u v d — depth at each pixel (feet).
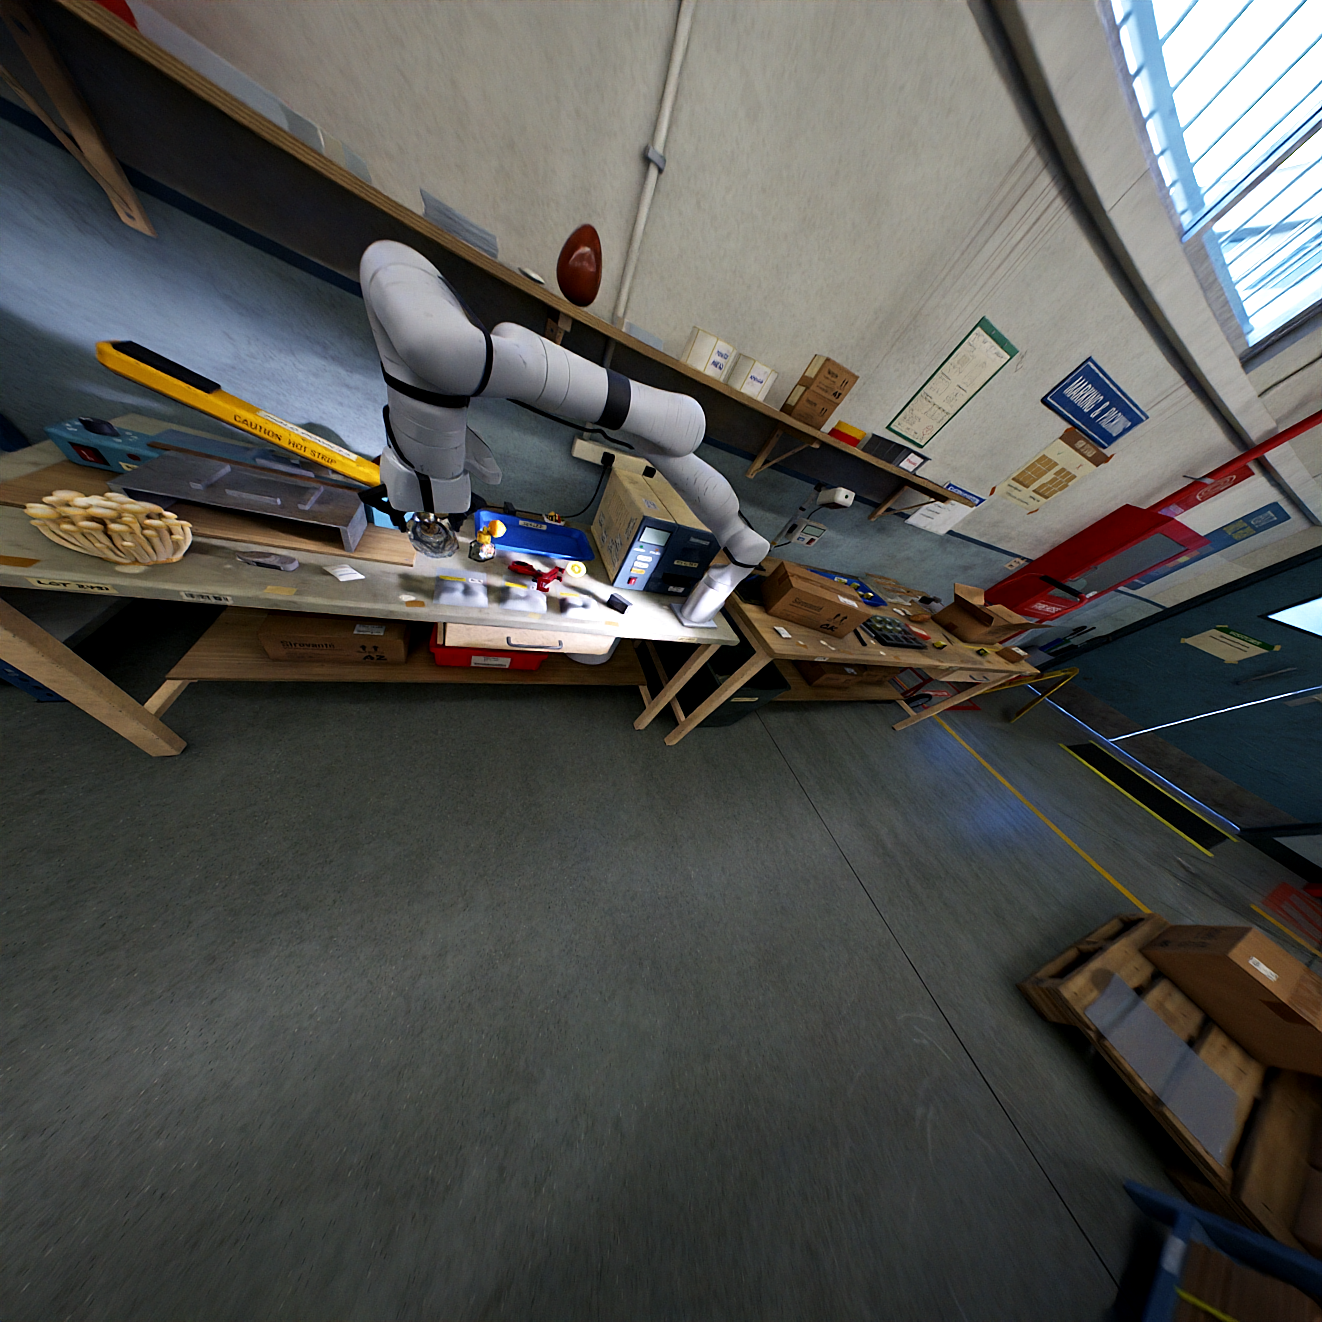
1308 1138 4.128
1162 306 4.015
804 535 4.643
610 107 2.398
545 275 2.803
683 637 3.367
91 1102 2.215
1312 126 3.566
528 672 4.540
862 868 4.874
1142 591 10.295
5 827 2.763
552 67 2.283
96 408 2.932
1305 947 7.091
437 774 3.855
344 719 3.950
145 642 3.894
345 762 3.652
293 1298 2.082
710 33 2.333
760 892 4.146
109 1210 2.083
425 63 2.210
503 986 2.917
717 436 4.014
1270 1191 3.659
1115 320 4.113
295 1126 2.312
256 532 2.396
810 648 3.745
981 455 5.100
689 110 2.468
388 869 3.173
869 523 5.667
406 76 2.222
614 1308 2.324
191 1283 2.043
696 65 2.381
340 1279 2.132
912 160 2.854
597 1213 2.460
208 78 1.831
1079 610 10.461
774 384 3.731
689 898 3.832
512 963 3.021
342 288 2.668
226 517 2.406
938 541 6.434
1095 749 10.722
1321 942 7.376
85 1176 2.112
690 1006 3.228
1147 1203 3.497
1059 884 6.018
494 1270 2.262
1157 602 10.659
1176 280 3.859
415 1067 2.550
